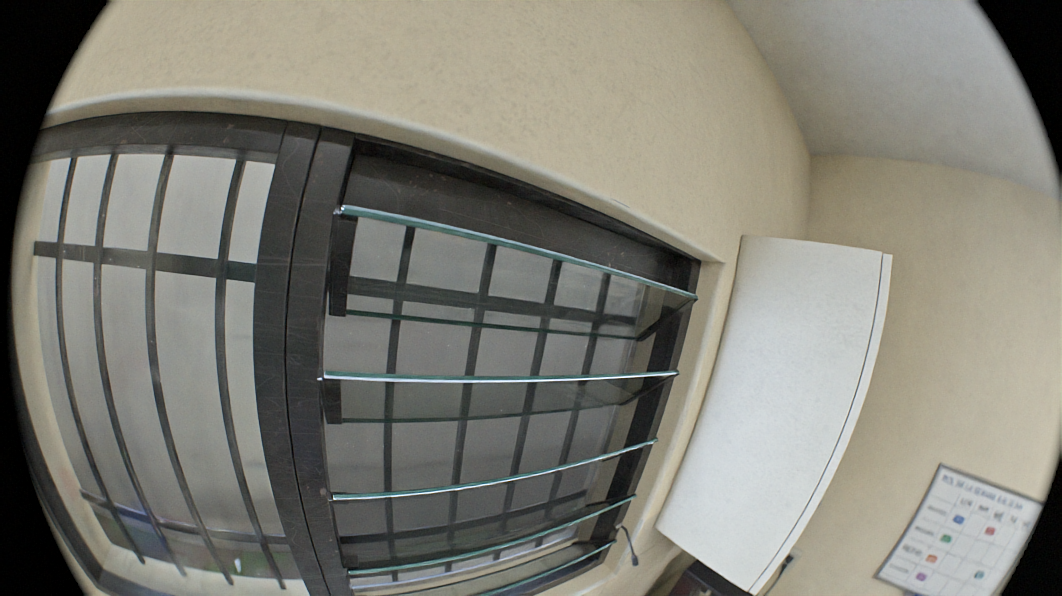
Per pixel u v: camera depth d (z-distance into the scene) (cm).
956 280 39.1
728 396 50.7
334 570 26.0
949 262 41.3
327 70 14.6
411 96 18.7
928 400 45.8
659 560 72.6
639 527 56.2
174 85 7.3
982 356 28.3
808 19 31.9
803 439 37.6
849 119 54.9
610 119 29.2
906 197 53.9
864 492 58.4
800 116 67.8
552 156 26.5
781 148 62.1
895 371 58.5
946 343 42.3
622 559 57.7
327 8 12.5
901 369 56.6
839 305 35.4
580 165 28.4
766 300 46.6
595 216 38.0
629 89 29.8
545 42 23.1
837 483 68.2
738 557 40.9
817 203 85.3
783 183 64.9
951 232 39.4
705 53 37.0
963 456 28.0
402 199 28.3
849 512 60.6
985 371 26.5
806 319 40.2
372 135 21.9
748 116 48.0
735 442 47.9
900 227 57.6
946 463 33.6
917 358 51.8
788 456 39.1
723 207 45.7
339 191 21.6
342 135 20.4
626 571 60.2
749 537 40.6
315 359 23.1
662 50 31.5
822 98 54.3
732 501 45.6
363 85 16.5
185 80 7.8
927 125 31.4
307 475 23.7
